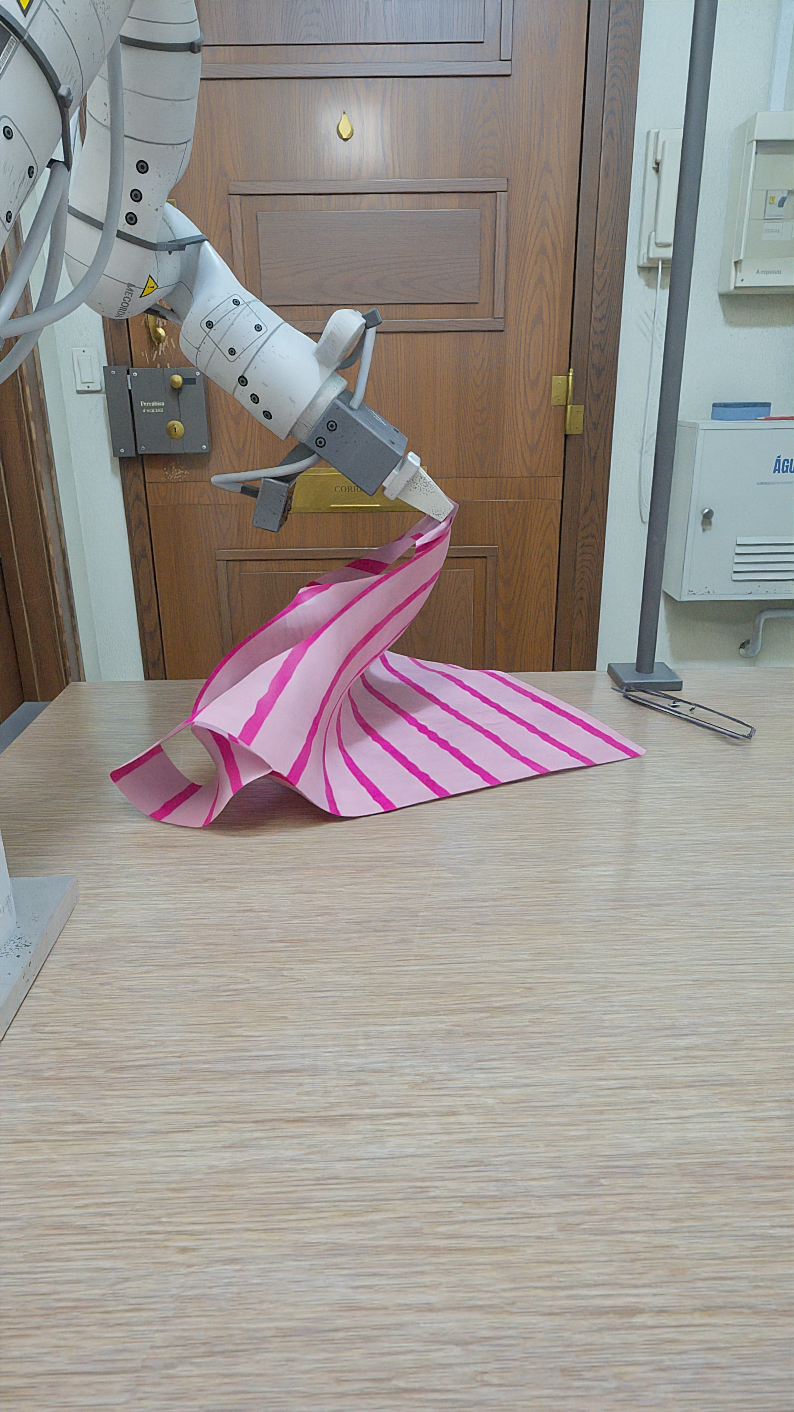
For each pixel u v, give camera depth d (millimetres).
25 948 451
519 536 1843
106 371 1690
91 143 581
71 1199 331
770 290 1637
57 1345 280
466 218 1633
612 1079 384
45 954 467
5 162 364
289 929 493
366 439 660
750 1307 289
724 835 587
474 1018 422
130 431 1729
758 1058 395
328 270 1661
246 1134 358
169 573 1862
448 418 1760
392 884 535
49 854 575
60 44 372
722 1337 280
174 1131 360
